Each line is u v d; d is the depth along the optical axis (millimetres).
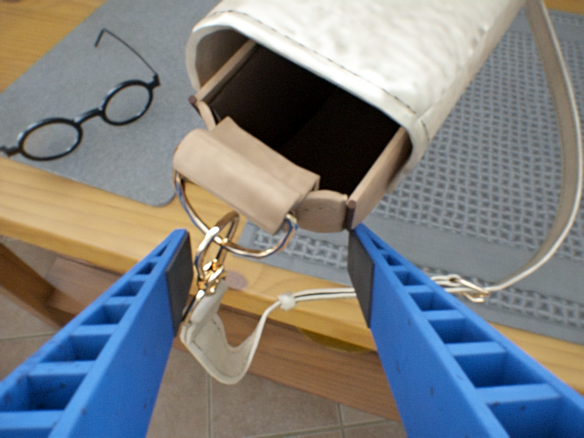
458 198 329
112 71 418
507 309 277
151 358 90
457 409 60
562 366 259
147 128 372
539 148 359
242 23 78
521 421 59
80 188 340
